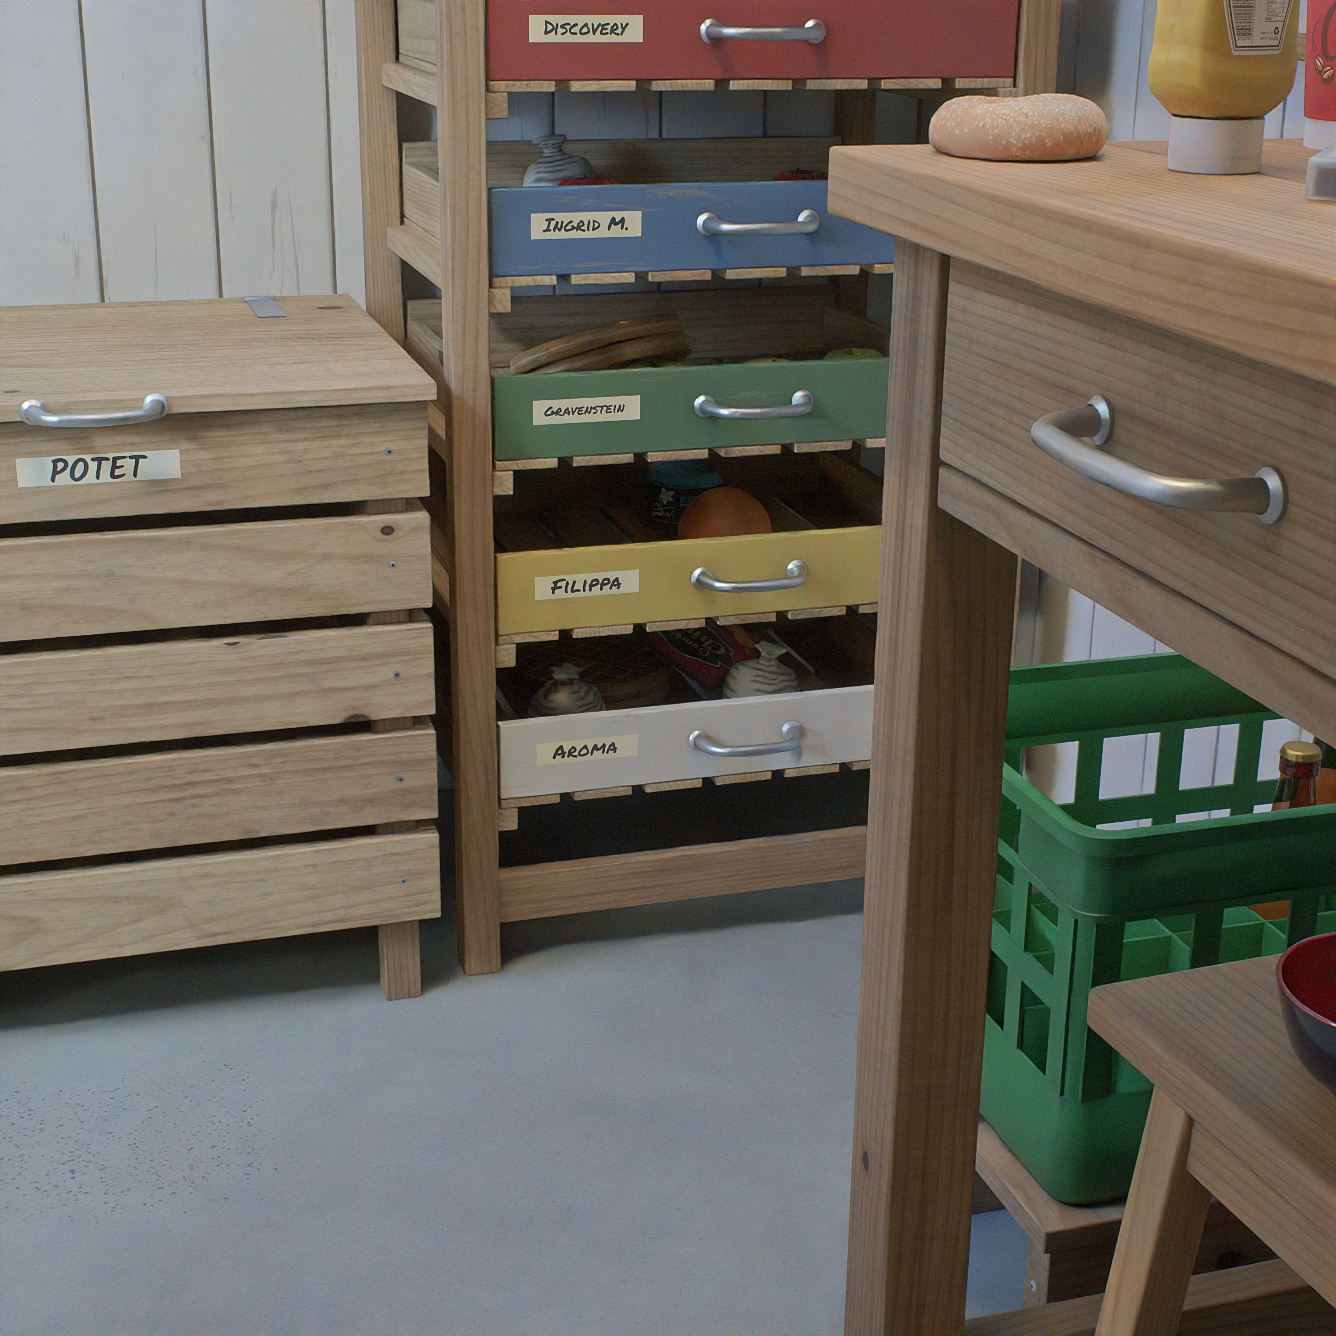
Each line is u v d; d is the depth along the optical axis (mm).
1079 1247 1346
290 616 1809
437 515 2170
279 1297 1549
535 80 1779
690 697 2260
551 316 2277
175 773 1823
